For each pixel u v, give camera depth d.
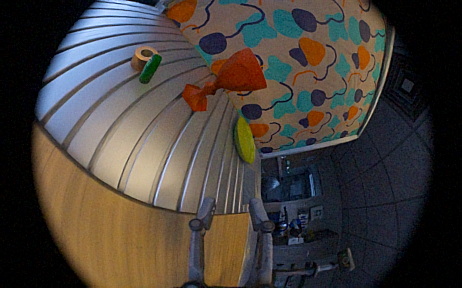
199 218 0.058
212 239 0.117
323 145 0.481
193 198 0.137
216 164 0.218
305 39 0.085
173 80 0.126
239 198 0.297
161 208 0.077
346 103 0.197
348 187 0.755
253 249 0.311
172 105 0.140
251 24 0.096
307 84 0.239
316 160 1.668
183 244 0.069
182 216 0.092
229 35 0.143
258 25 0.096
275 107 0.377
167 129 0.119
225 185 0.233
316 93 0.253
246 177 0.367
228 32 0.132
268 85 0.297
